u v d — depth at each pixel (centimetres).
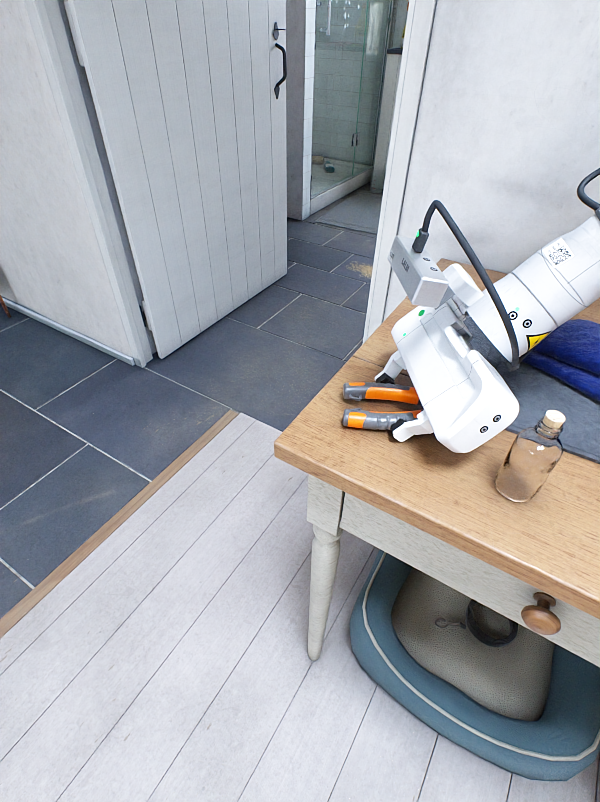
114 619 103.8
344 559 116.0
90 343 185.3
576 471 44.9
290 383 170.4
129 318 161.1
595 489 43.2
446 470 44.7
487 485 43.4
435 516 40.6
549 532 39.5
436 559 49.0
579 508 41.5
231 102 160.2
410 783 82.5
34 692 92.5
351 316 208.6
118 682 94.1
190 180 157.3
